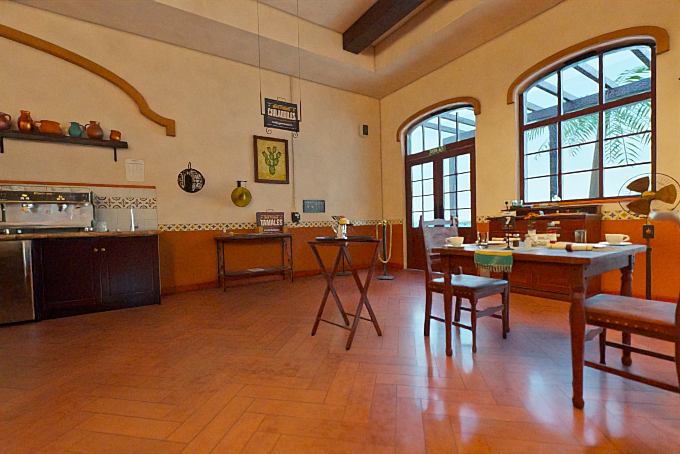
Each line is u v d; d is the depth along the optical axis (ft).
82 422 4.921
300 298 12.891
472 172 16.251
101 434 4.618
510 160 14.307
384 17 14.003
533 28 13.292
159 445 4.350
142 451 4.241
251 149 16.614
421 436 4.388
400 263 20.520
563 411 4.869
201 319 10.303
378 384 5.837
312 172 18.687
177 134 14.647
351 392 5.585
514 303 11.227
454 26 13.748
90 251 11.199
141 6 11.995
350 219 20.279
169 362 7.048
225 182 15.878
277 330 9.013
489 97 15.029
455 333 8.383
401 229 20.326
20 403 5.519
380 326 9.118
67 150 12.464
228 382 6.066
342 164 19.898
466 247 6.880
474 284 7.383
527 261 5.485
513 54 14.021
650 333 4.619
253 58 15.916
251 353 7.425
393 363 6.693
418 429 4.538
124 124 13.503
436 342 7.793
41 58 12.021
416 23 15.083
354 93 20.390
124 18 12.648
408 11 13.648
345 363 6.755
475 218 16.205
